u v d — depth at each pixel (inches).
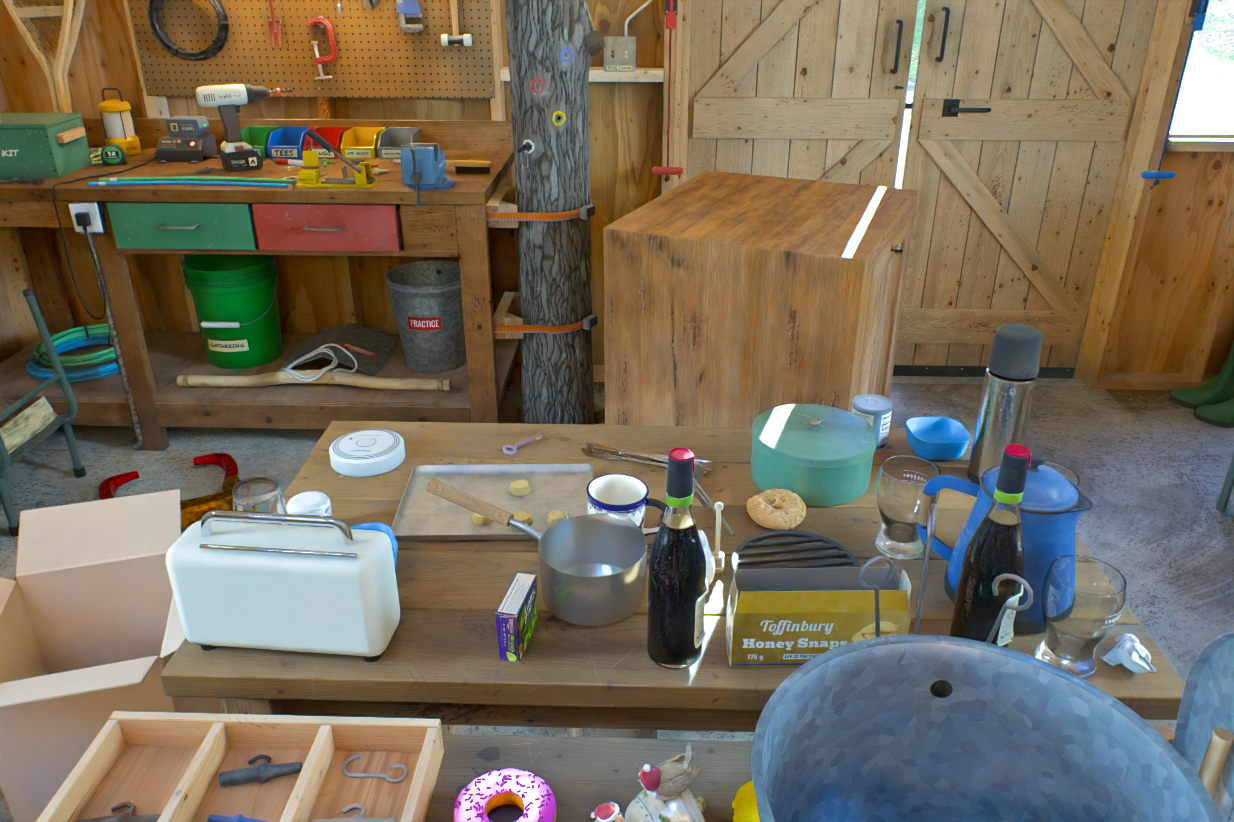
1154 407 139.48
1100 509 114.04
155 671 64.10
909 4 125.92
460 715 49.04
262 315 128.21
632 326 98.37
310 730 41.42
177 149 123.13
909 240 111.62
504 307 121.26
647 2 125.17
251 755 41.67
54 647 75.14
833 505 58.83
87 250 143.93
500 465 62.19
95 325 137.03
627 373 100.96
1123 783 27.27
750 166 135.84
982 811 31.40
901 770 31.70
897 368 148.72
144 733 41.80
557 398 122.29
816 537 54.48
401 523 56.62
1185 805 24.94
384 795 39.72
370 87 128.61
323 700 48.88
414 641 47.29
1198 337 142.30
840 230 94.39
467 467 62.17
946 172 134.63
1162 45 125.69
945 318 144.18
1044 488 46.13
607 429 68.17
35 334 144.84
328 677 44.96
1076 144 133.12
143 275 145.42
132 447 125.58
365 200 109.84
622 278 96.58
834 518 57.58
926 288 142.98
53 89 127.75
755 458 60.64
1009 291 142.79
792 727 28.69
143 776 40.60
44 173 114.76
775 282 89.92
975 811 31.53
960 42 127.79
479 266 114.13
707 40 128.64
